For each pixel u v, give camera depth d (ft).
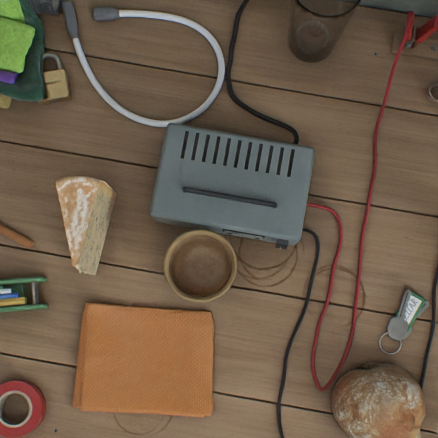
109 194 2.652
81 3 2.900
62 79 2.803
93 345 2.680
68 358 2.697
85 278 2.740
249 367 2.691
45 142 2.817
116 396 2.651
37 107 2.837
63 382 2.684
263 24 2.885
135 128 2.824
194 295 2.629
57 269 2.745
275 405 2.671
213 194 2.564
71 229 2.413
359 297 2.727
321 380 2.683
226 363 2.693
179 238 2.551
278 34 2.879
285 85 2.848
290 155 2.611
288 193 2.592
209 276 2.711
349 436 2.544
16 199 2.785
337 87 2.846
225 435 2.655
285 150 2.615
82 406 2.649
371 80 2.850
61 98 2.802
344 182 2.791
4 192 2.789
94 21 2.888
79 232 2.411
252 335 2.708
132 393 2.656
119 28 2.884
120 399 2.649
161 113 2.833
